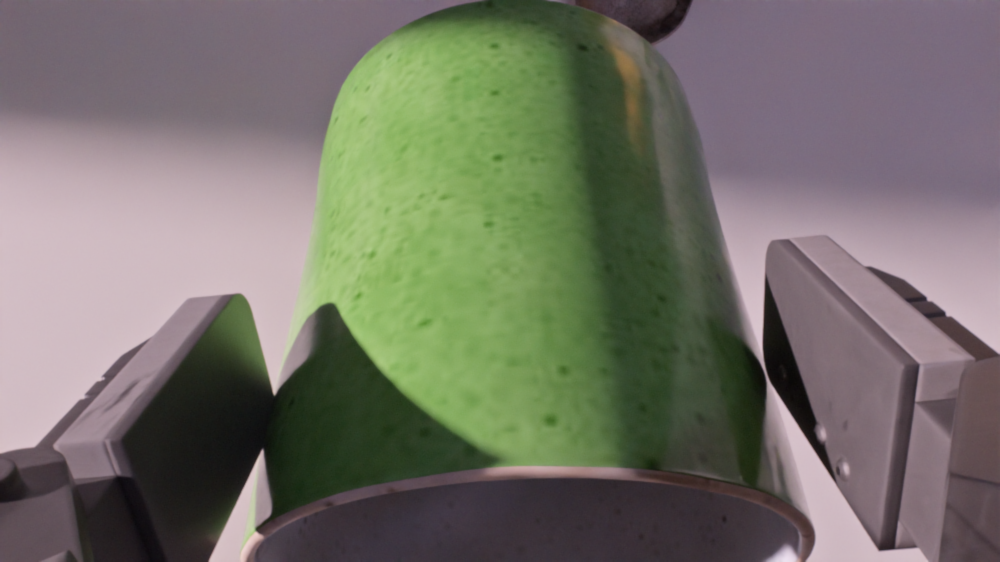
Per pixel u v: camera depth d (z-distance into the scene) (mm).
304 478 88
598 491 154
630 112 121
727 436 88
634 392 86
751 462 88
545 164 107
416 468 80
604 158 111
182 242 248
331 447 88
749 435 91
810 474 246
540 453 79
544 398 83
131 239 248
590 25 131
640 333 91
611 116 118
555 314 90
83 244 248
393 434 84
